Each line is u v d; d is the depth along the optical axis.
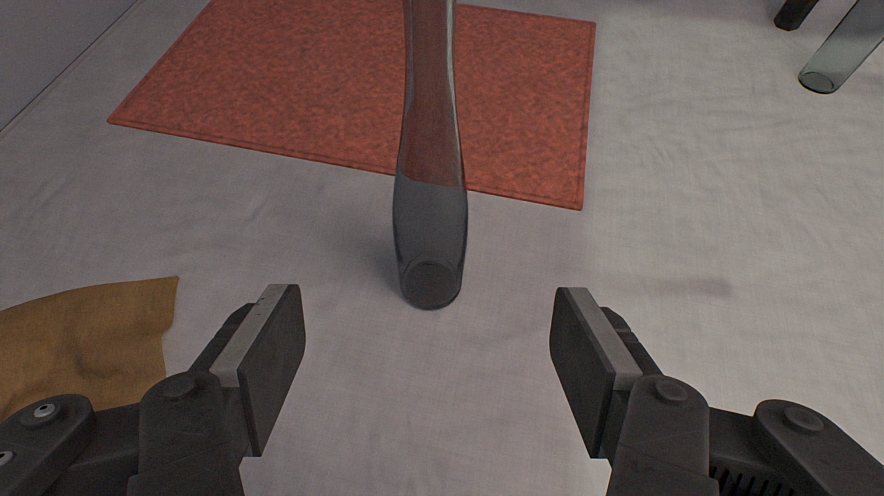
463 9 0.729
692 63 0.667
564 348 0.112
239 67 0.647
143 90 0.620
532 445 0.389
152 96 0.614
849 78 0.652
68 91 0.624
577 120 0.596
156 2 0.740
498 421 0.400
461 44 0.680
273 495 0.368
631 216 0.519
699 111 0.613
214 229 0.505
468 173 0.546
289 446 0.387
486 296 0.464
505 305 0.459
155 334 0.421
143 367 0.411
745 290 0.470
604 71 0.656
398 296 0.463
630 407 0.075
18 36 0.581
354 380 0.418
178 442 0.067
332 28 0.699
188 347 0.433
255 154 0.565
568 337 0.109
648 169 0.557
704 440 0.069
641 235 0.505
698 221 0.516
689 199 0.533
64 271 0.475
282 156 0.563
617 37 0.699
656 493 0.055
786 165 0.562
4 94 0.578
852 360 0.431
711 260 0.489
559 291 0.117
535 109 0.606
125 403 0.401
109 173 0.547
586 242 0.500
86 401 0.074
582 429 0.098
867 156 0.572
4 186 0.535
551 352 0.124
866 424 0.401
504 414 0.403
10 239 0.496
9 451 0.064
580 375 0.100
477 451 0.387
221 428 0.070
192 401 0.075
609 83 0.642
